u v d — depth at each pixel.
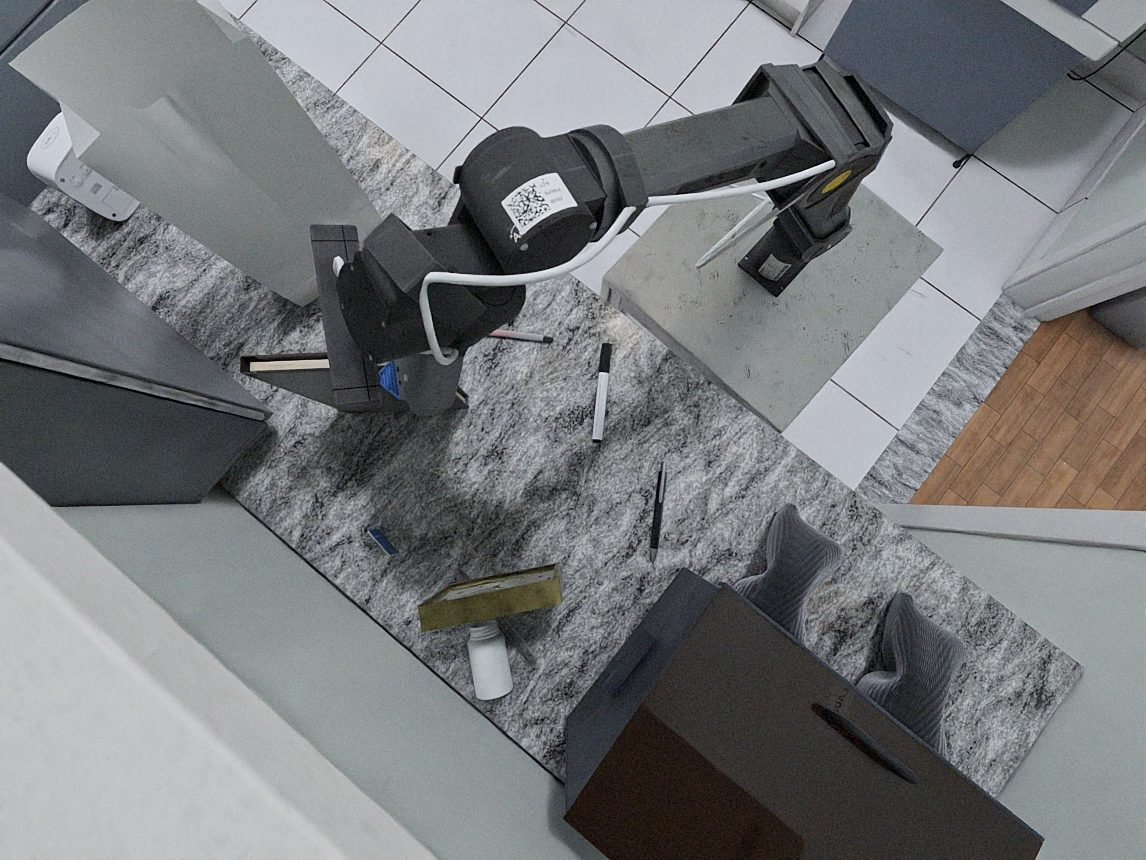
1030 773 0.652
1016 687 0.669
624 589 0.690
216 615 0.497
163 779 0.103
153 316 0.661
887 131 0.401
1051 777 0.630
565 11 1.776
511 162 0.253
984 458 1.591
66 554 0.118
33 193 0.827
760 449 0.707
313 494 0.710
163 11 0.456
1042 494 1.577
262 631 0.525
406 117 1.743
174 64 0.496
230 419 0.599
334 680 0.538
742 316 0.774
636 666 0.573
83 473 0.475
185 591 0.496
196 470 0.609
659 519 0.689
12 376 0.367
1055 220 1.650
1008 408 1.606
